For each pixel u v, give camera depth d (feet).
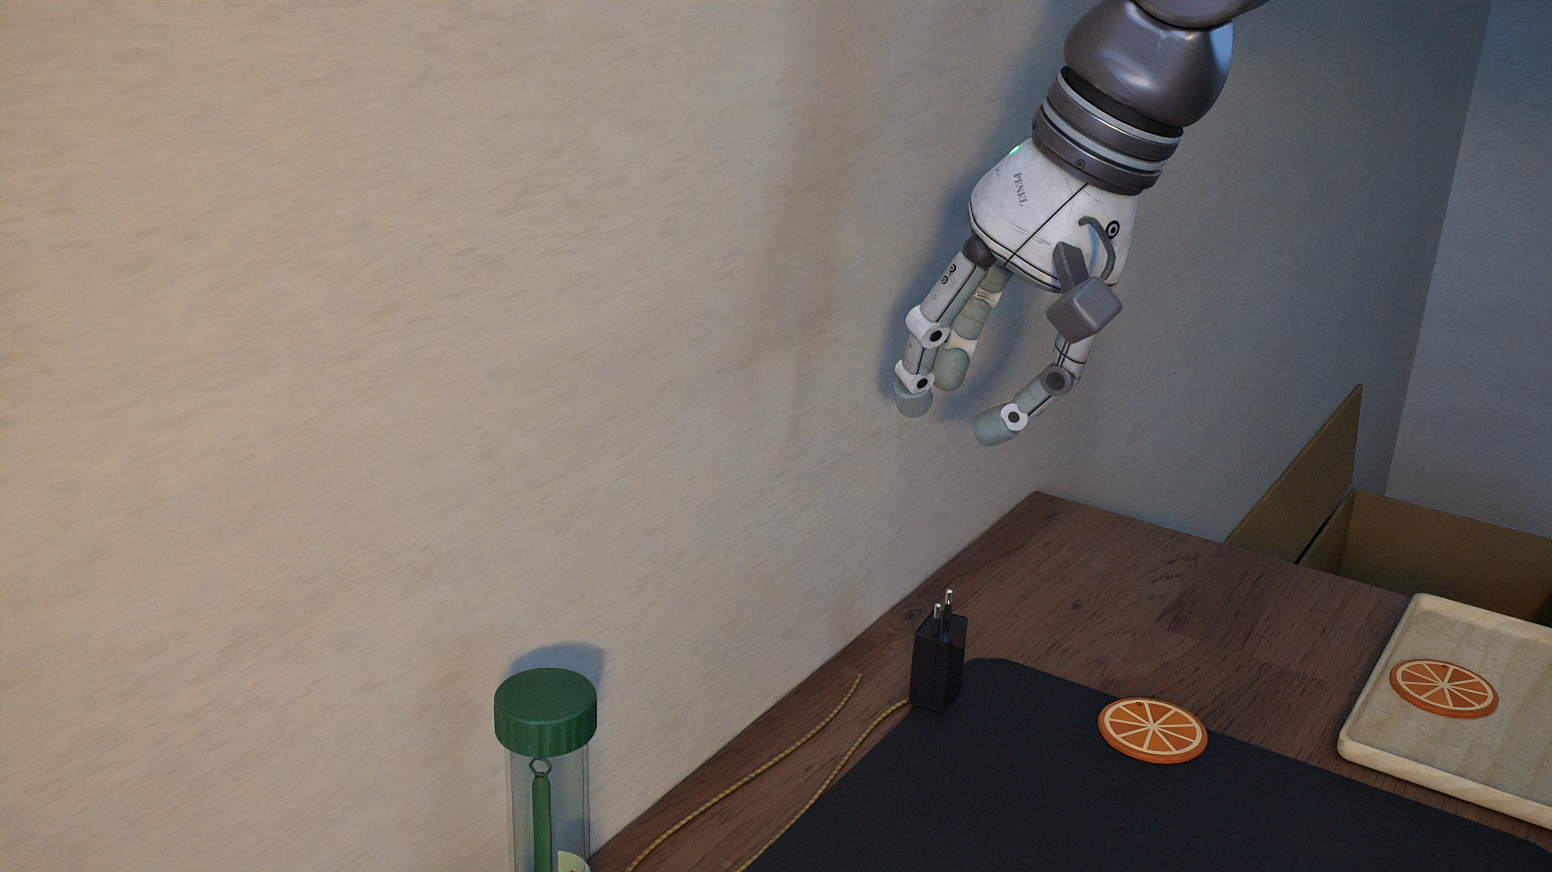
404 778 2.008
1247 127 4.705
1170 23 1.906
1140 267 4.140
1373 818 2.596
